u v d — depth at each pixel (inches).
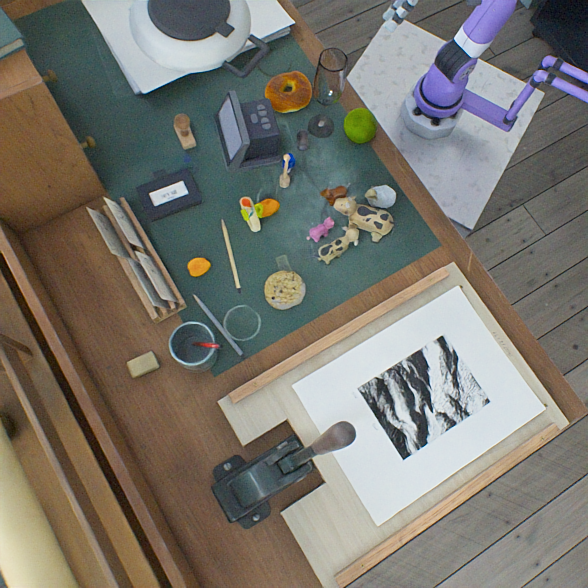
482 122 58.40
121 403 41.07
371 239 46.09
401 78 59.23
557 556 68.28
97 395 39.87
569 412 43.48
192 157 47.35
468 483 39.60
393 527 38.92
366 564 37.52
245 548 38.88
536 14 87.94
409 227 47.02
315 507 38.91
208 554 38.59
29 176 38.76
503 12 45.33
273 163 47.40
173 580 34.10
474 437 41.06
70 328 42.38
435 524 68.29
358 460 40.02
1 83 32.04
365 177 48.08
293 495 40.14
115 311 43.02
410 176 48.48
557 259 80.01
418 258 46.26
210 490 39.80
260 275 44.76
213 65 37.28
